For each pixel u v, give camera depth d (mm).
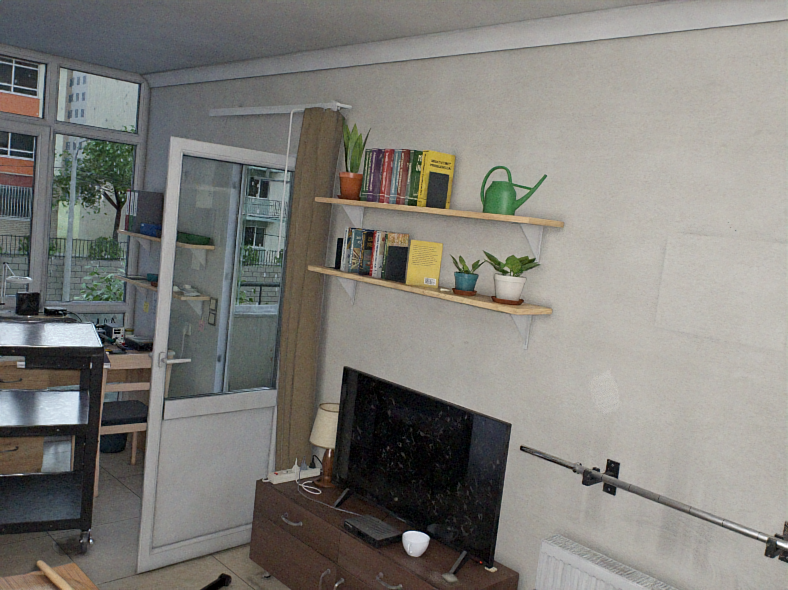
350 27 3243
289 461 3792
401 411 3159
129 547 3823
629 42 2607
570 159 2779
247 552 3912
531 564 2896
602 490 2668
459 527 2918
